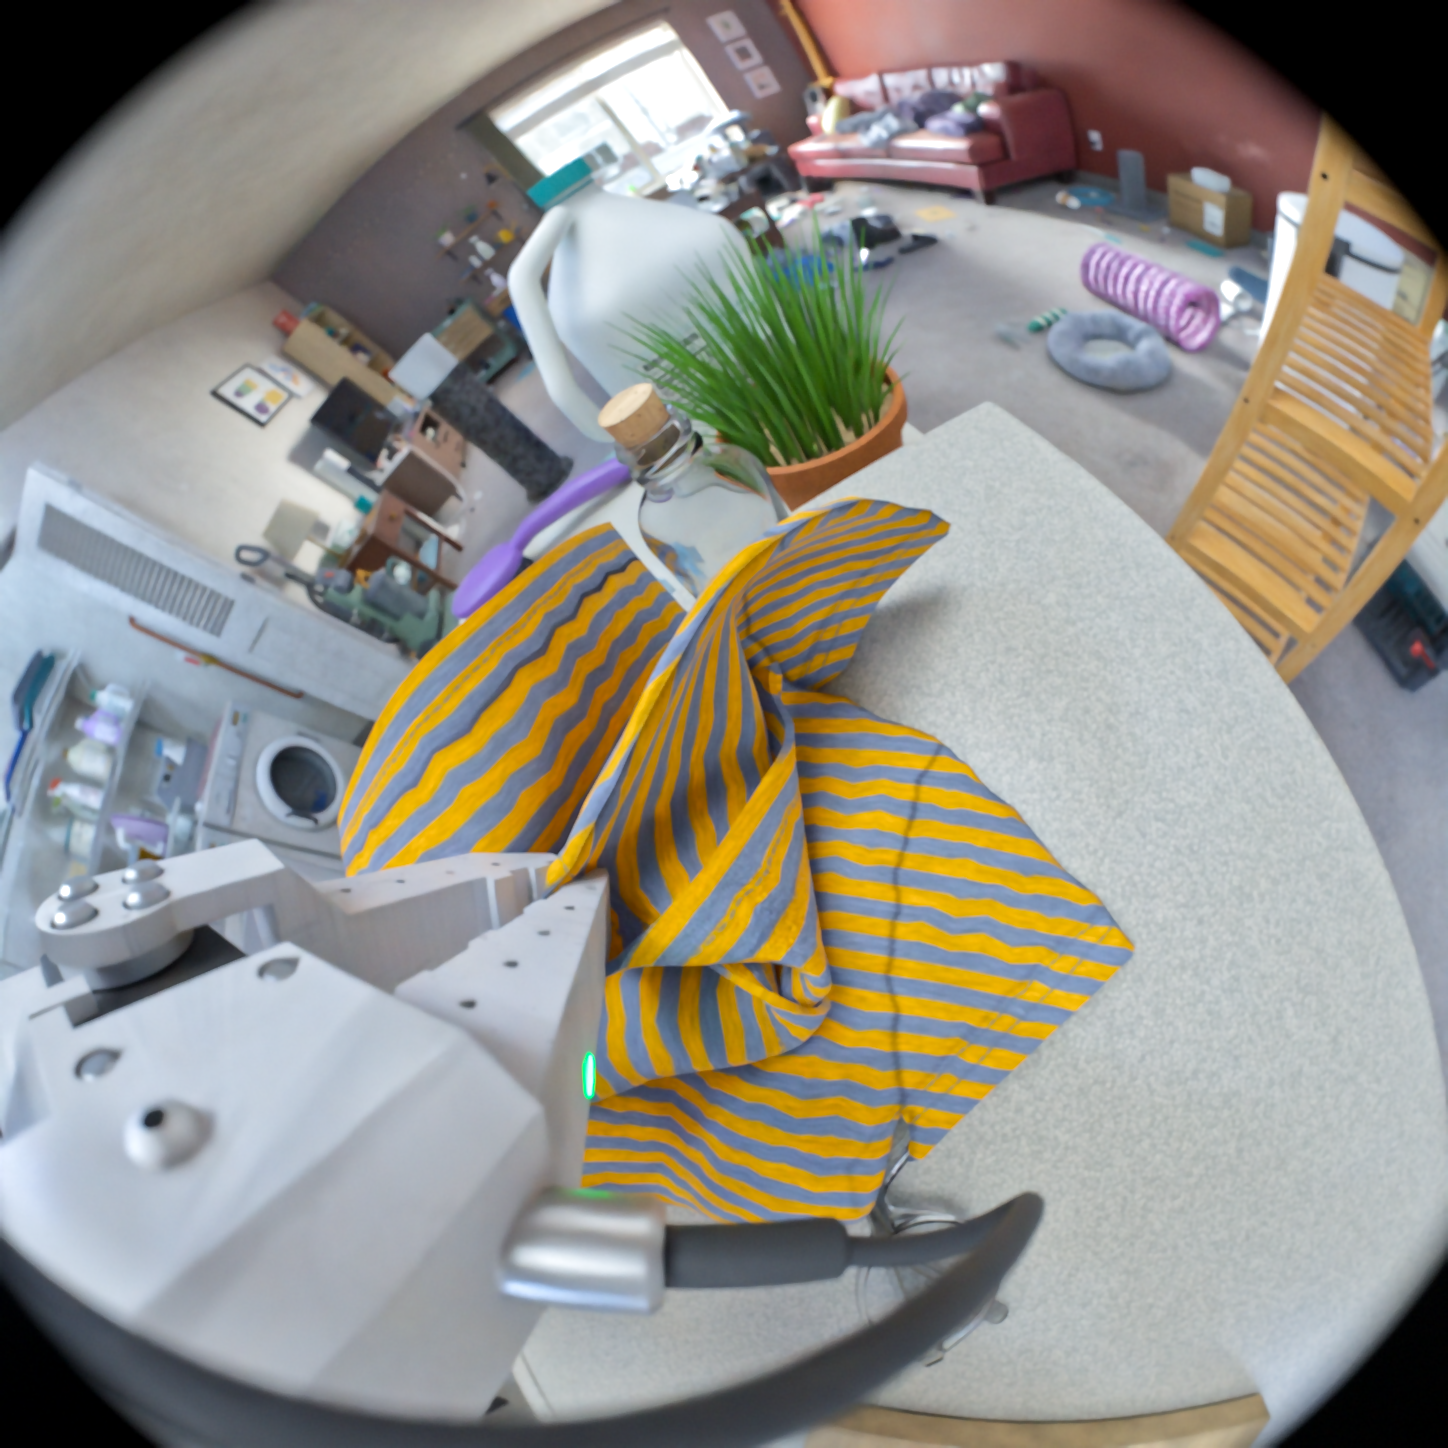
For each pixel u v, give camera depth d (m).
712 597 0.081
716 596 0.080
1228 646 0.102
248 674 1.636
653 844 0.105
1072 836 0.116
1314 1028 0.061
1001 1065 0.100
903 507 0.111
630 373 0.272
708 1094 0.114
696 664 0.093
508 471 2.034
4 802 0.702
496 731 0.099
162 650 1.335
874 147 1.592
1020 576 0.142
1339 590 0.352
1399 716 0.443
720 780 0.112
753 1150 0.099
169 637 1.317
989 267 1.352
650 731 0.081
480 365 3.709
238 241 1.091
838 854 0.131
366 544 1.823
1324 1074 0.054
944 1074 0.101
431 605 1.972
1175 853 0.099
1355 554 0.538
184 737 1.719
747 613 0.135
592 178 0.179
